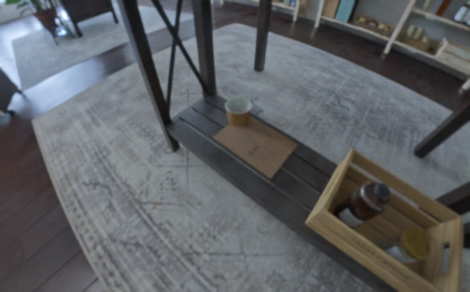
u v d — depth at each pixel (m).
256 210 0.654
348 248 0.379
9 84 1.044
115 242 0.569
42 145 0.833
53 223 0.596
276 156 0.585
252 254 0.563
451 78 1.410
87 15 1.838
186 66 1.270
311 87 1.123
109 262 0.528
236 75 1.186
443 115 1.020
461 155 0.805
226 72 1.209
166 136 0.726
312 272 0.522
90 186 0.696
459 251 0.293
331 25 2.050
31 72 1.392
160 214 0.639
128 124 0.915
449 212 0.351
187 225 0.618
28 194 0.663
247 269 0.535
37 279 0.477
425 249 0.306
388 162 0.777
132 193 0.684
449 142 0.864
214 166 0.581
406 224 0.434
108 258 0.536
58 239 0.562
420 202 0.396
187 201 0.672
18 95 1.162
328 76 1.223
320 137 0.865
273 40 1.596
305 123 0.921
